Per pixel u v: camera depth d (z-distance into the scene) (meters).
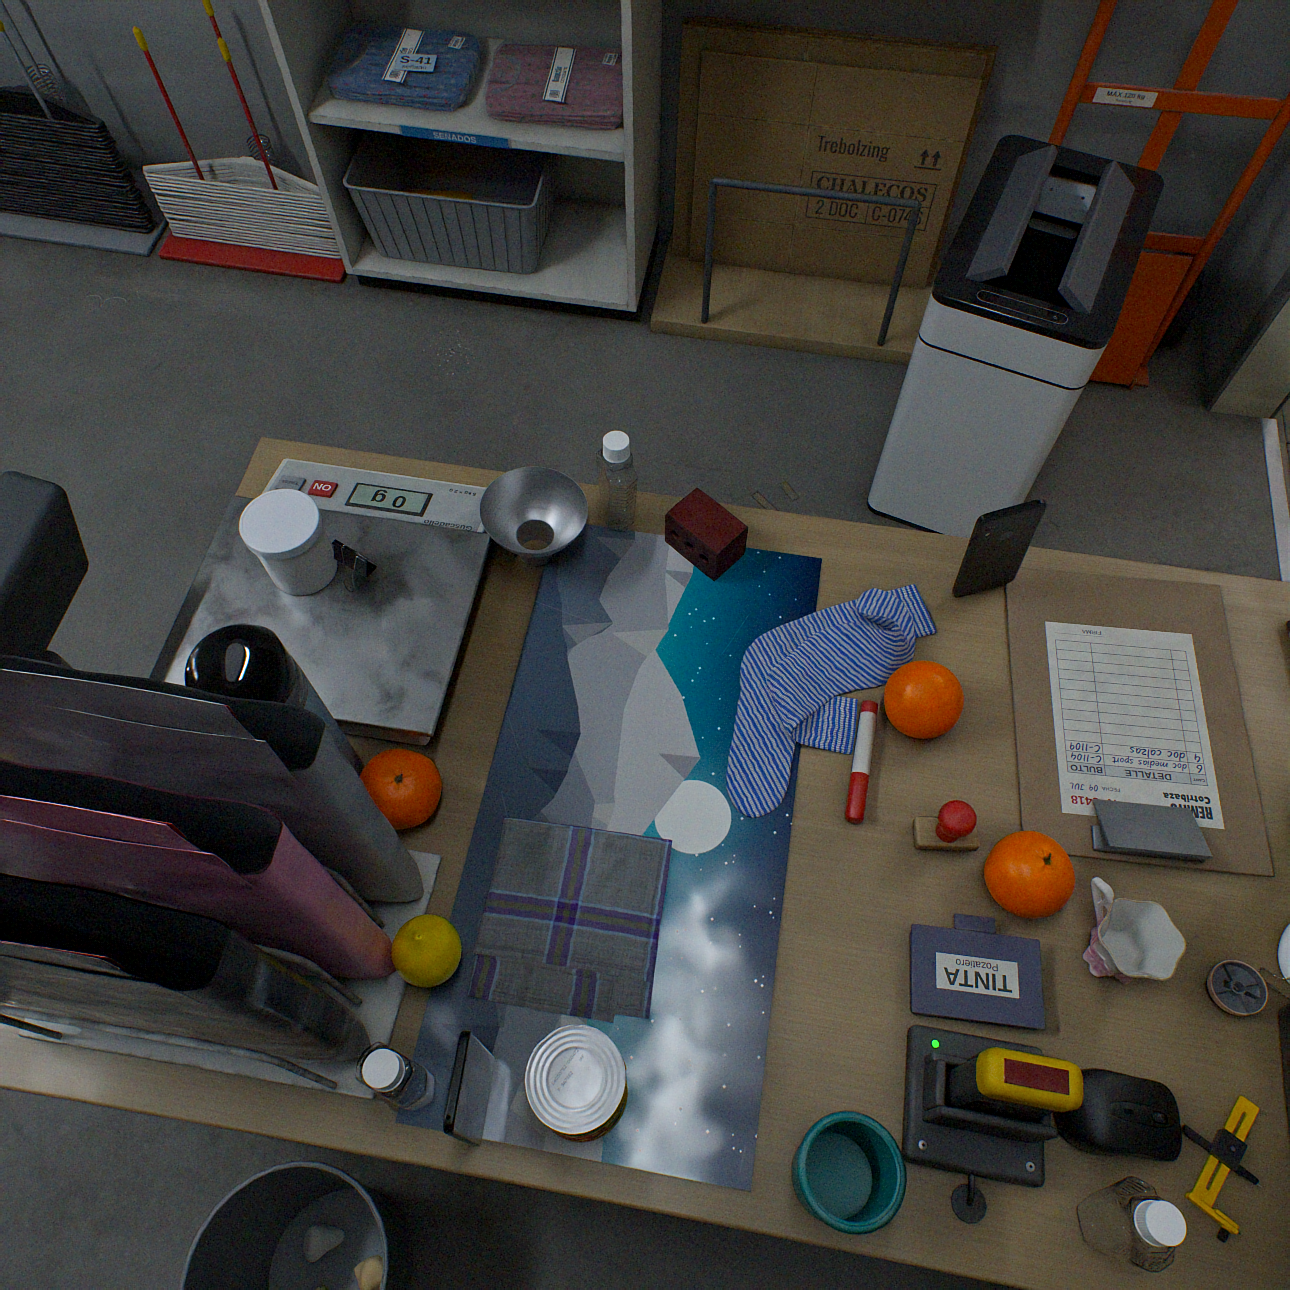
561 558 1.148
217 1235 1.347
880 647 1.062
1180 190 2.217
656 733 1.049
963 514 2.043
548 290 2.337
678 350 2.371
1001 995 0.916
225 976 0.602
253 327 2.399
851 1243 0.841
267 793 0.691
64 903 0.669
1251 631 1.109
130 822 0.530
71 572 1.030
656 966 0.940
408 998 0.928
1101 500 2.174
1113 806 1.006
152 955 0.798
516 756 1.036
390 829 0.835
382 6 2.157
